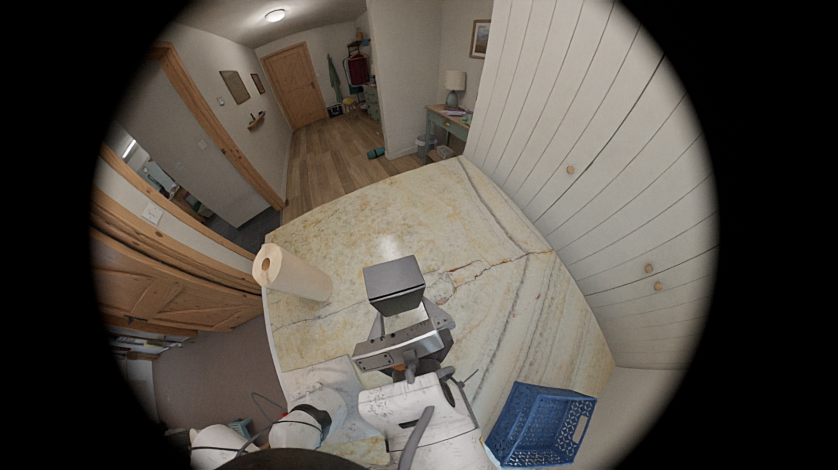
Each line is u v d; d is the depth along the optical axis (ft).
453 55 3.105
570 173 1.304
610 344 0.994
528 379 1.021
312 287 1.322
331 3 2.401
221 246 1.940
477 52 2.470
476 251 1.873
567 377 0.890
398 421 0.211
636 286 0.704
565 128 1.134
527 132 1.659
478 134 2.530
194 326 1.716
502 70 1.360
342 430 0.826
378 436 0.837
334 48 6.566
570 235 1.658
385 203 2.320
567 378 0.883
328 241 2.032
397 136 5.845
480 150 2.707
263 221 5.334
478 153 2.797
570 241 1.682
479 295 1.599
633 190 0.636
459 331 1.421
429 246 1.940
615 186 0.835
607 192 0.955
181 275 1.049
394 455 0.171
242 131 3.324
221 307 2.129
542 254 1.776
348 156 7.102
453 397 0.269
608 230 1.057
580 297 1.376
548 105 1.161
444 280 1.717
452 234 2.011
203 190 2.973
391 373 0.473
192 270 1.223
